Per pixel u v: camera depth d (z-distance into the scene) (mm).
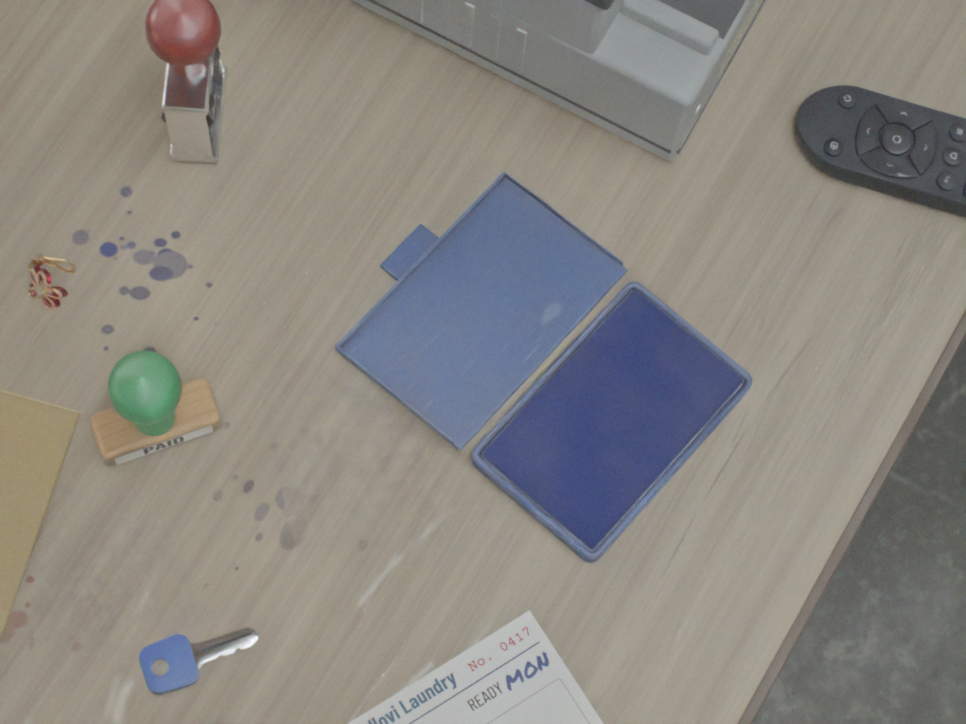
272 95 1063
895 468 1977
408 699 973
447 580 991
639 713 976
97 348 1020
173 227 1040
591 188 1053
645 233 1047
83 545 991
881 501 1967
